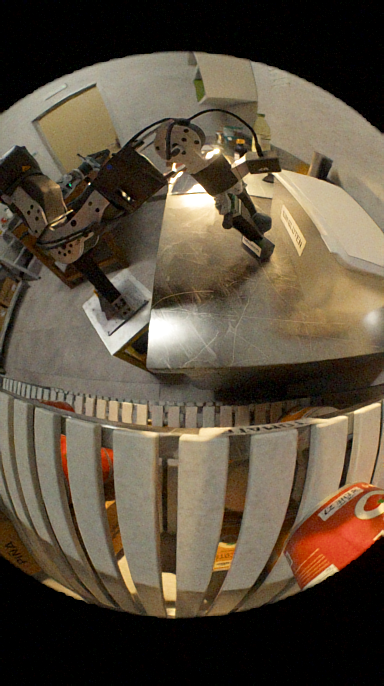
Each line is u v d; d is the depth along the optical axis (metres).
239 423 0.439
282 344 0.228
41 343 1.427
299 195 0.168
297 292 0.251
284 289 0.257
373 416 0.074
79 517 0.082
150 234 1.667
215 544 0.064
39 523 0.071
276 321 0.241
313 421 0.099
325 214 0.146
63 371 1.270
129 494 0.092
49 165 1.062
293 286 0.256
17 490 0.092
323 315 0.229
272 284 0.264
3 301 1.450
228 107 0.571
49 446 0.112
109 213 0.176
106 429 0.124
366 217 0.140
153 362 0.251
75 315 1.450
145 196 0.176
